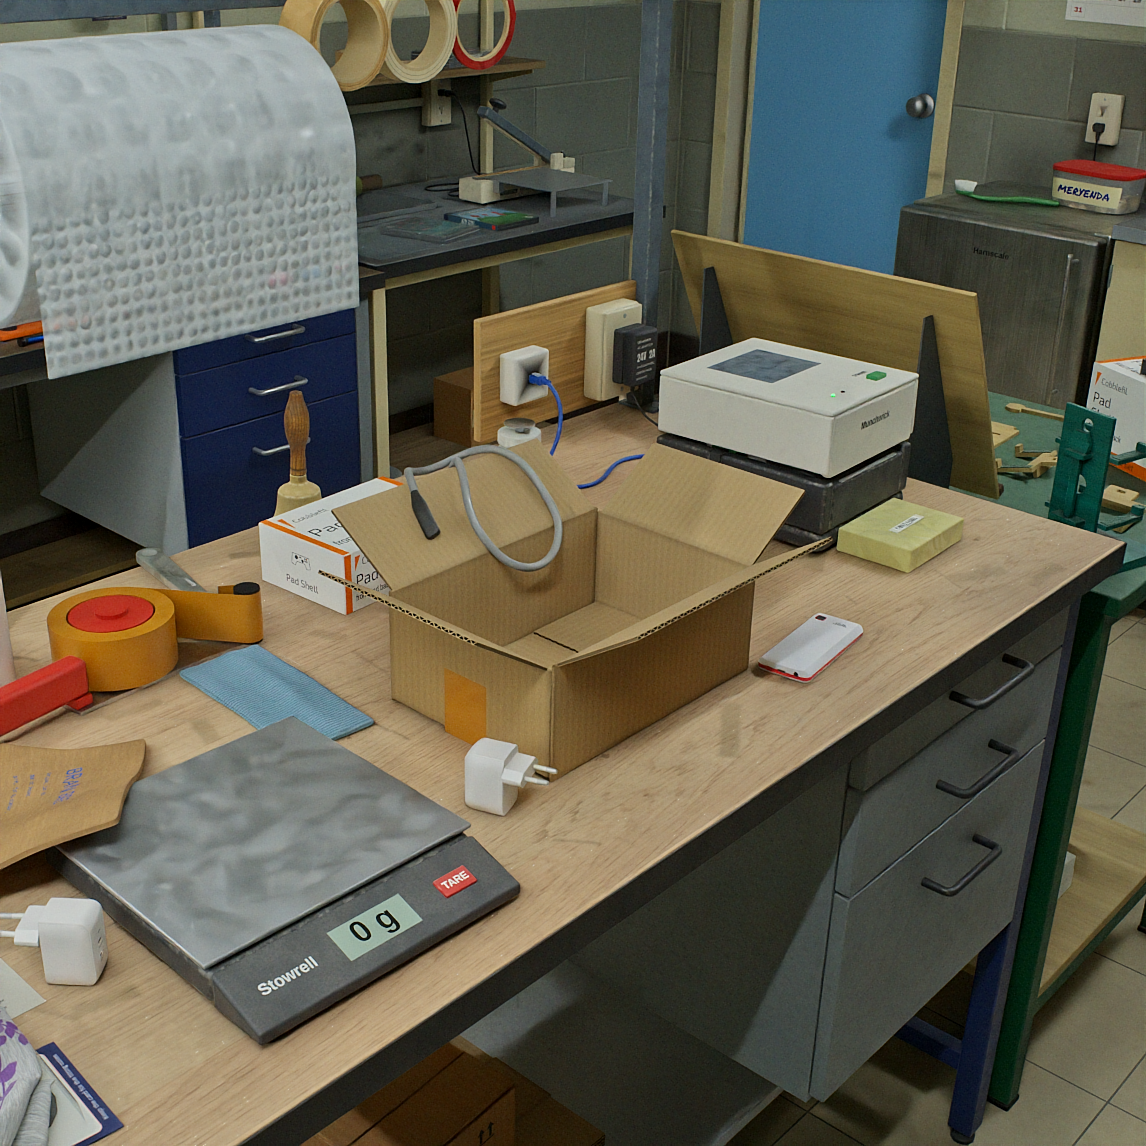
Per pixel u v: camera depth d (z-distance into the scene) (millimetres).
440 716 1261
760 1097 1878
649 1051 1947
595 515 1440
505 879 1052
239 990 929
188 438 2803
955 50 3913
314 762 1144
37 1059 867
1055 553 1629
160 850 1037
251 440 2914
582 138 4280
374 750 1232
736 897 1557
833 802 1431
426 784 1189
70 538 3366
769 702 1320
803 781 1239
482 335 1782
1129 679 3229
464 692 1229
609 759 1229
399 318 3964
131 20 3139
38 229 1057
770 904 1527
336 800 1098
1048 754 1774
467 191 3619
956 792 1518
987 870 1726
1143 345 3285
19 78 1057
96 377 2940
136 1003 951
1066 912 2198
